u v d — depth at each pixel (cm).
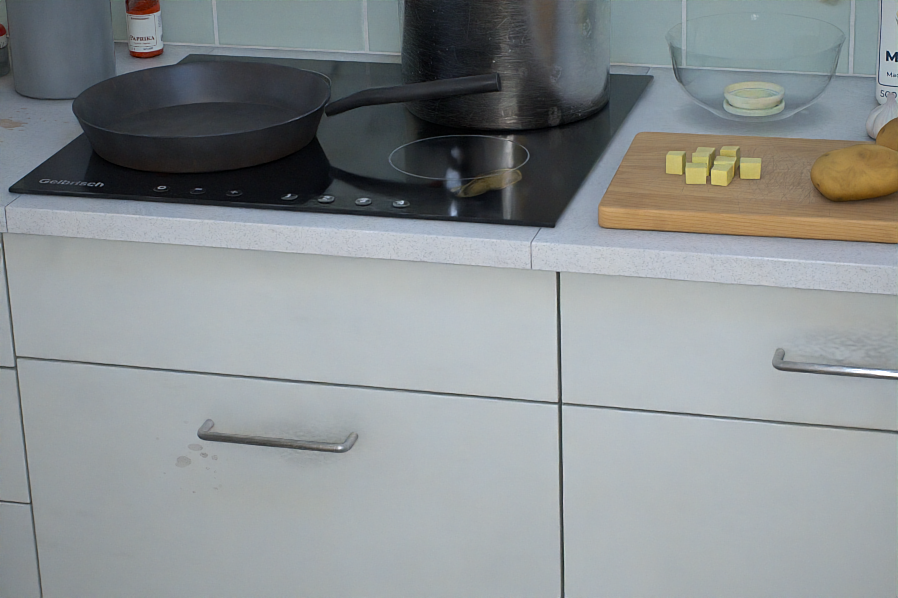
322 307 235.3
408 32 257.4
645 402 229.5
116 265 240.0
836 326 221.1
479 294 230.0
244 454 244.3
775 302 221.9
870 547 228.8
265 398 241.1
